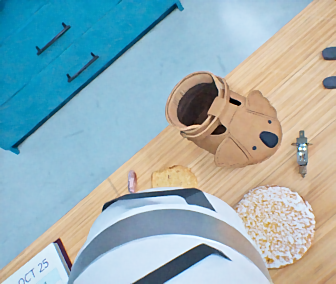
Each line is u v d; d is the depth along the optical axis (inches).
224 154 20.48
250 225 19.63
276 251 18.84
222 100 20.03
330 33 22.50
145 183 23.22
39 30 64.06
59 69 70.50
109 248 5.77
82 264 5.98
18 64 65.92
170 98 20.91
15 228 72.82
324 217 19.18
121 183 23.78
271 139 20.50
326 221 19.09
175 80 72.09
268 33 68.78
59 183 72.96
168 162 23.18
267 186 20.29
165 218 6.09
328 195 19.47
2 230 73.69
